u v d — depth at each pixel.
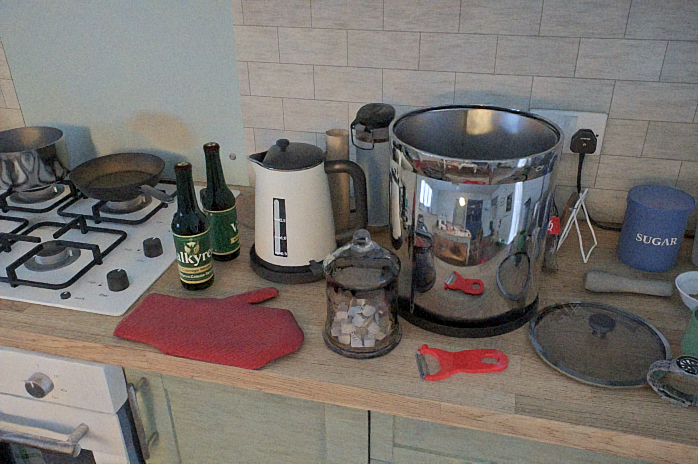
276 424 1.039
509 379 0.899
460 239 0.903
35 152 1.350
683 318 1.022
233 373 0.938
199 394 1.040
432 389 0.883
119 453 1.105
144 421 1.112
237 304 1.043
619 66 1.165
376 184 1.227
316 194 1.082
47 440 1.052
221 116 1.429
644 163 1.238
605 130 1.227
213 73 1.382
